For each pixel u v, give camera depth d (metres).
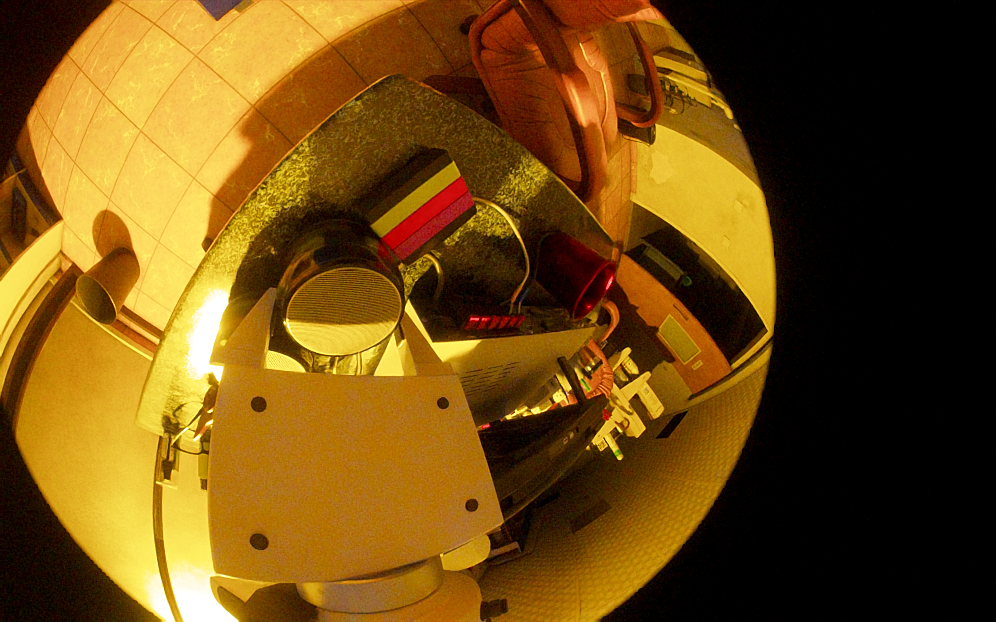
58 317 0.341
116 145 0.377
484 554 0.251
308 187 0.144
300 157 0.130
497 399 0.350
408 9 0.417
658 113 0.208
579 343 0.348
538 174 0.180
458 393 0.109
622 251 1.832
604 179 0.308
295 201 0.147
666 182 0.773
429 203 0.146
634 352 2.331
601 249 0.297
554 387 0.459
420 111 0.129
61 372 0.306
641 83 0.448
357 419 0.083
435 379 0.111
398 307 0.142
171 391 0.224
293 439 0.069
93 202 0.432
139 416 0.242
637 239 1.844
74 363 0.405
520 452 0.175
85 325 0.550
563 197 0.205
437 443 0.085
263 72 0.479
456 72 0.614
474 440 0.091
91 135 0.269
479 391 0.286
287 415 0.075
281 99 0.561
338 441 0.074
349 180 0.148
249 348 0.105
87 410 0.372
